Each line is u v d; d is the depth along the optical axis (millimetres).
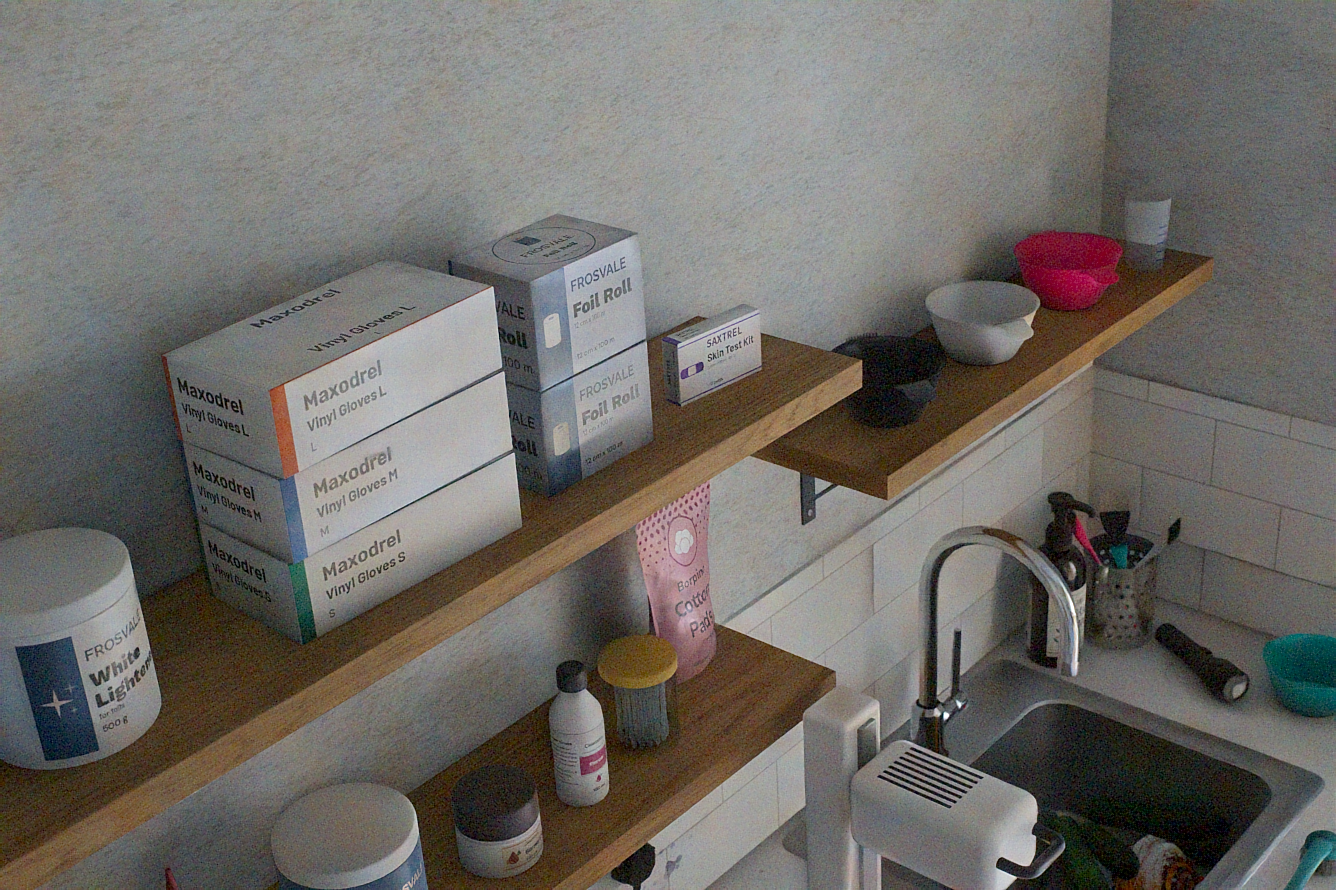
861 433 1906
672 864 2025
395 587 1355
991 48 2095
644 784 1656
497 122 1530
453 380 1345
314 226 1411
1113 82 2325
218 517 1316
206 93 1304
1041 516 2500
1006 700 2382
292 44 1350
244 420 1241
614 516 1465
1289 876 2047
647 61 1653
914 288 2105
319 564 1293
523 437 1473
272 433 1225
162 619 1350
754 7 1748
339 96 1396
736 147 1784
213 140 1319
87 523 1324
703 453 1535
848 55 1886
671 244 1748
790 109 1835
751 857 2137
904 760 1721
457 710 1690
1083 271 2104
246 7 1311
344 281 1382
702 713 1749
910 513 2223
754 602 2015
